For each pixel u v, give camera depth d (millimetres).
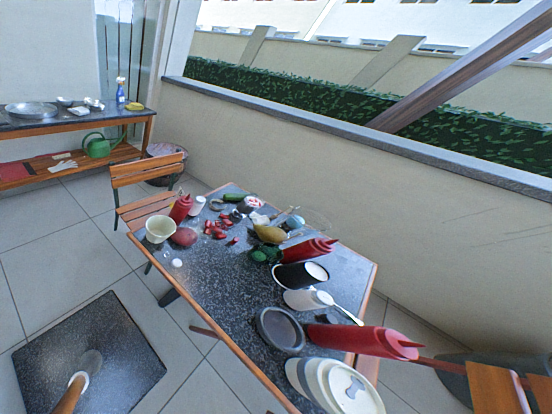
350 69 3248
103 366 766
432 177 855
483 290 907
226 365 859
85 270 1117
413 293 1118
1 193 1518
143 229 617
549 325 815
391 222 1036
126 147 1914
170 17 1358
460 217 852
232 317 444
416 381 900
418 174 881
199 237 620
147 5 1406
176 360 850
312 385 313
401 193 953
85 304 979
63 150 1721
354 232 1191
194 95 1570
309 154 1166
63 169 1492
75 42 1157
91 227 1367
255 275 537
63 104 1263
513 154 2199
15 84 1149
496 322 926
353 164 1036
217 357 877
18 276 1045
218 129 1558
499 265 836
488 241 827
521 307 847
